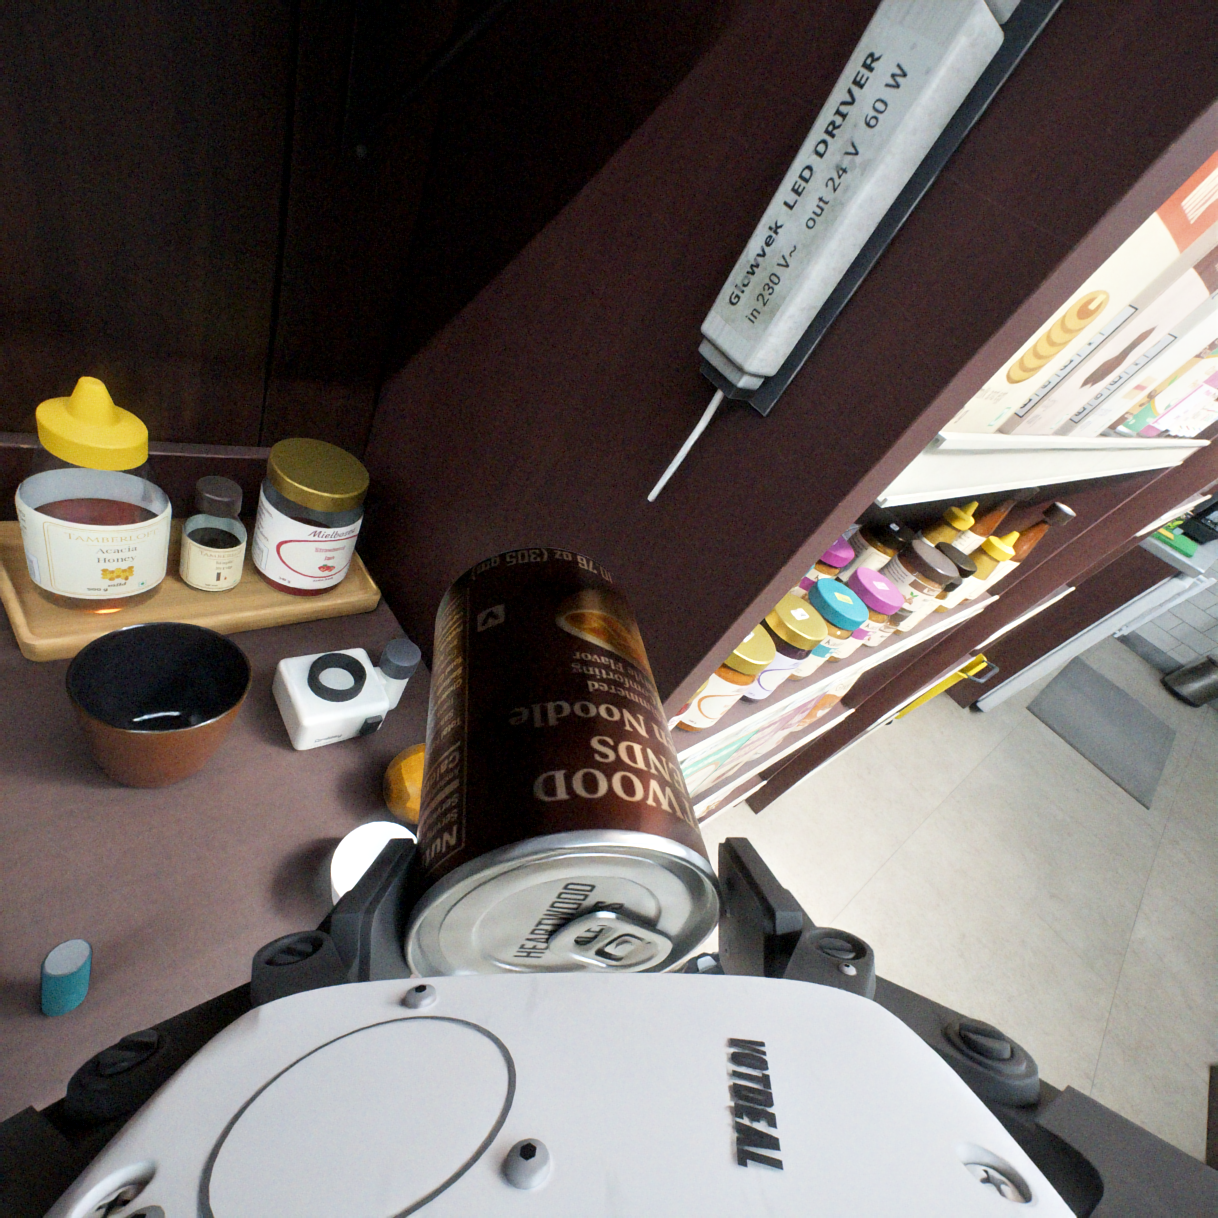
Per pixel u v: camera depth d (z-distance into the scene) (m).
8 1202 0.088
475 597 0.202
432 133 0.467
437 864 0.140
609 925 0.156
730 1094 0.072
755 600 0.345
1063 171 0.238
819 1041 0.083
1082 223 0.236
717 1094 0.072
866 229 0.267
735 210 0.318
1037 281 0.245
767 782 1.846
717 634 0.364
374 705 0.467
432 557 0.569
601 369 0.393
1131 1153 0.093
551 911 0.151
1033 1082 0.100
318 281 0.491
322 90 0.419
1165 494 1.193
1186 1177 0.091
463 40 0.356
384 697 0.475
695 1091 0.072
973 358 0.261
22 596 0.452
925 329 0.270
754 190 0.311
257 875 0.399
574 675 0.168
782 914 0.125
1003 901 2.148
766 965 0.127
